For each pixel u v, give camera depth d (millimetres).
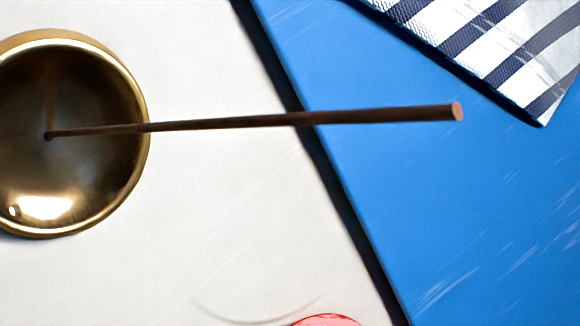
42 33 185
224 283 247
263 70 228
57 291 218
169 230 230
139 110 200
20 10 186
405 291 276
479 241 287
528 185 291
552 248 313
